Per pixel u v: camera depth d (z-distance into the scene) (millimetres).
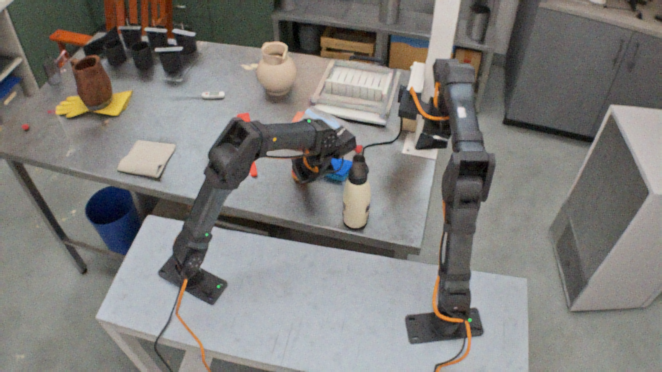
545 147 2856
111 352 1987
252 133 1020
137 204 2556
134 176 1467
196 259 1134
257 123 1055
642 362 1918
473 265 2304
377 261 1277
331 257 1286
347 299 1202
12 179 2683
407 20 2850
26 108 1716
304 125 1141
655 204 1517
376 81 1733
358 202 1243
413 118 1174
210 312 1175
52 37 2410
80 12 3186
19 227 2438
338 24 2832
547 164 2759
